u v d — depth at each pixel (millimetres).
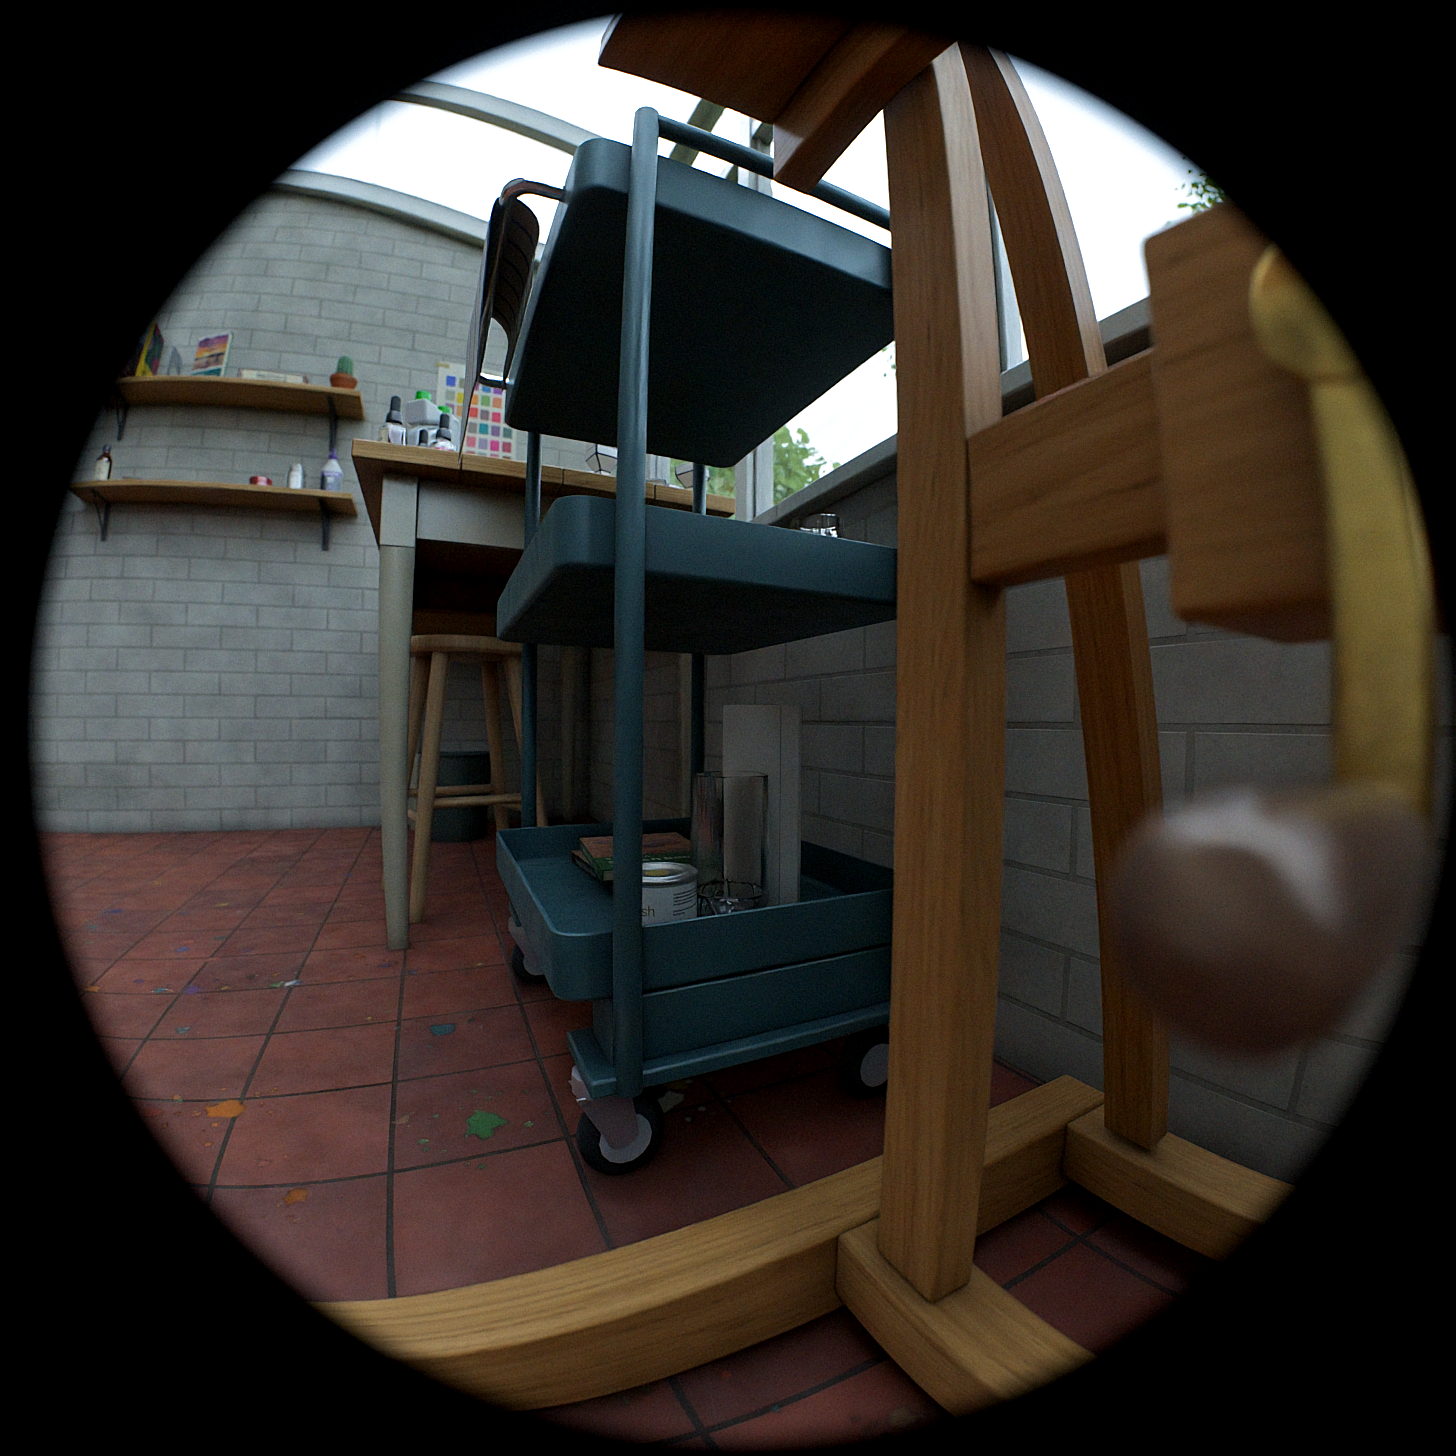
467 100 1547
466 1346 247
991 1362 242
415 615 1658
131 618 1739
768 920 522
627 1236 419
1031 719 646
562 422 858
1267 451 115
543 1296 288
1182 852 57
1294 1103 399
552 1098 593
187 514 1808
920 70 277
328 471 1910
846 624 695
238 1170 427
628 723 442
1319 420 89
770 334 652
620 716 442
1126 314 497
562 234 497
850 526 929
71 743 1649
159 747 1790
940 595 293
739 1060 495
